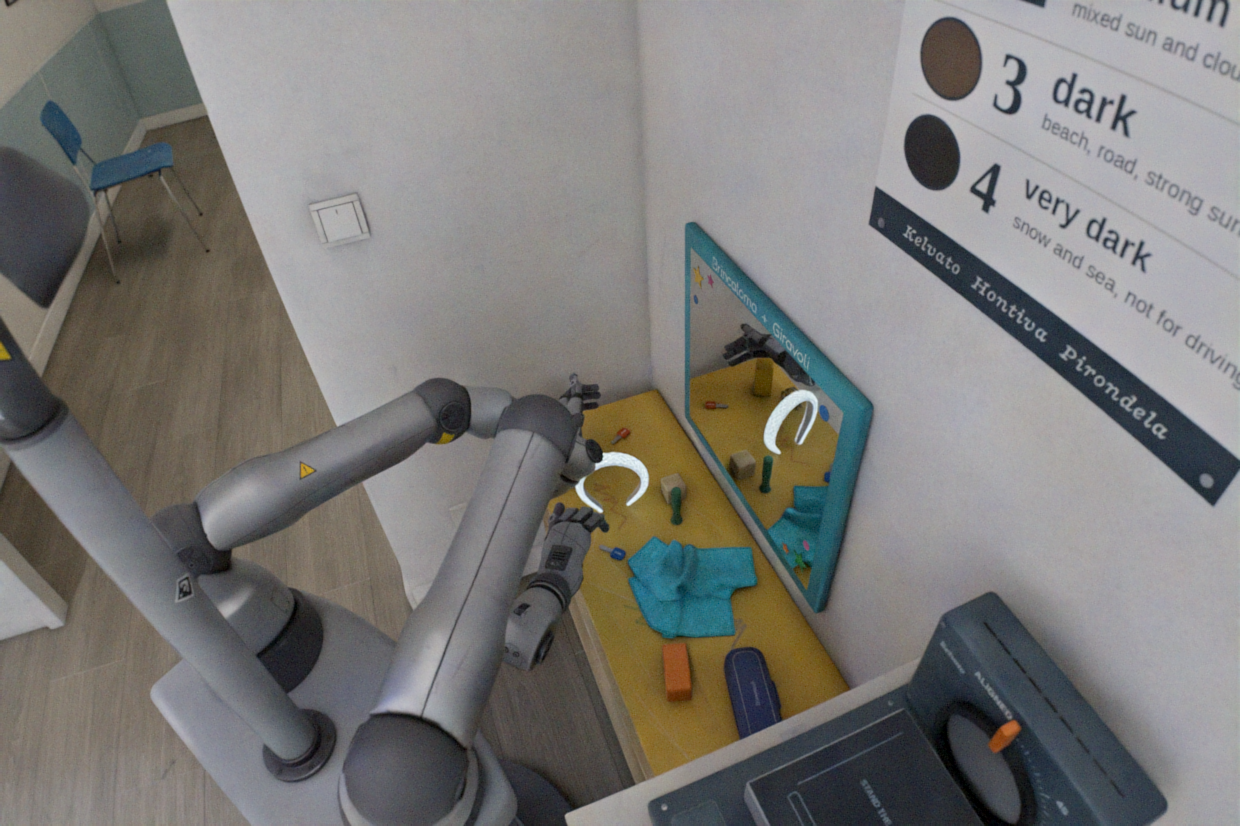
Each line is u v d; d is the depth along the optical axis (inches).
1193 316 17.10
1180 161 16.23
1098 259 19.46
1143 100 16.66
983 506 27.42
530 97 46.54
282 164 43.21
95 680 68.94
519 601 37.49
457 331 55.51
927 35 23.06
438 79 43.69
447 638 25.35
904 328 29.12
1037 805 22.08
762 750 29.38
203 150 178.99
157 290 126.79
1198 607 19.00
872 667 40.21
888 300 29.61
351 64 41.23
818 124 30.66
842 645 43.28
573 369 62.24
